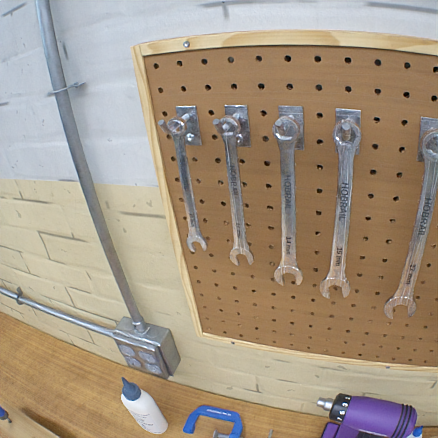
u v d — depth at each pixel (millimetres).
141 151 418
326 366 534
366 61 252
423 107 254
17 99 440
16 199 577
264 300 453
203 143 353
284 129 275
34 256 666
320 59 288
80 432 641
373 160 300
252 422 646
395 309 386
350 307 409
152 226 484
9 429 568
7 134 489
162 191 404
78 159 428
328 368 535
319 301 421
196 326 536
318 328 450
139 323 601
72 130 406
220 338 533
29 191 548
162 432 634
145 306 607
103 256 567
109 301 645
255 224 389
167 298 568
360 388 542
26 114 450
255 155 341
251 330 499
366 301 395
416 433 489
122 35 336
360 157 303
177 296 555
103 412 687
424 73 238
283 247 354
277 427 628
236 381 656
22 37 374
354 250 362
